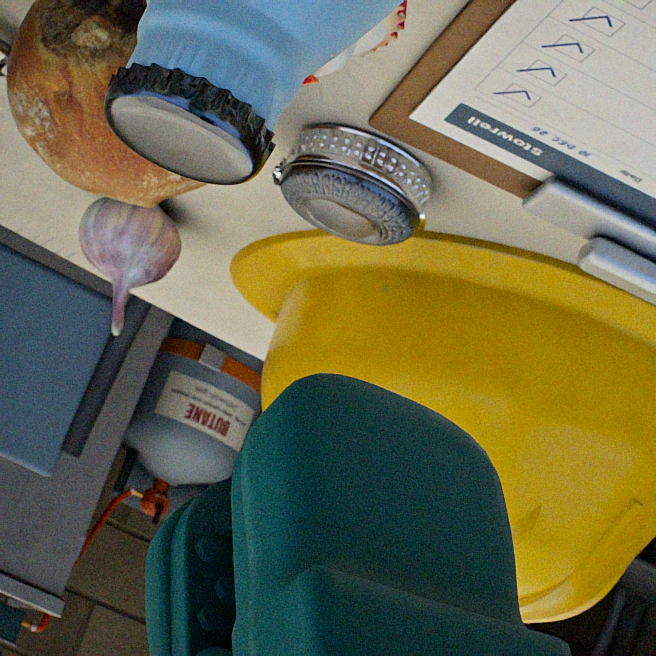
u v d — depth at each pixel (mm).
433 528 136
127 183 513
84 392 1223
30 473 2661
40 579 2642
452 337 615
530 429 604
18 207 796
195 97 206
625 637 4029
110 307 1227
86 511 2712
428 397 612
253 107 213
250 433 137
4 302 1191
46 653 3359
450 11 450
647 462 622
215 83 209
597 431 608
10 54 514
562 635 4172
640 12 405
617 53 430
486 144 517
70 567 2678
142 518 3547
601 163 501
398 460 139
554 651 130
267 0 213
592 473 612
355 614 117
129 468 3051
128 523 3525
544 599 632
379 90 518
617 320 616
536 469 607
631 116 463
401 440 141
